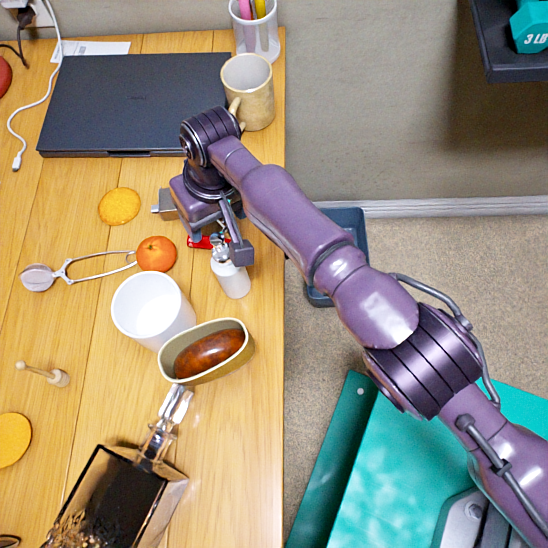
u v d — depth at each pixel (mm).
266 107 759
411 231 1536
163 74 833
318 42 935
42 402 639
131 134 783
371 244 1527
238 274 610
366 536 667
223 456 596
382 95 1066
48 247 736
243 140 795
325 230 361
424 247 1510
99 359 658
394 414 730
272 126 803
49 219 757
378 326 328
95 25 902
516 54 688
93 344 667
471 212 1521
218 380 635
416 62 979
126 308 629
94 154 789
